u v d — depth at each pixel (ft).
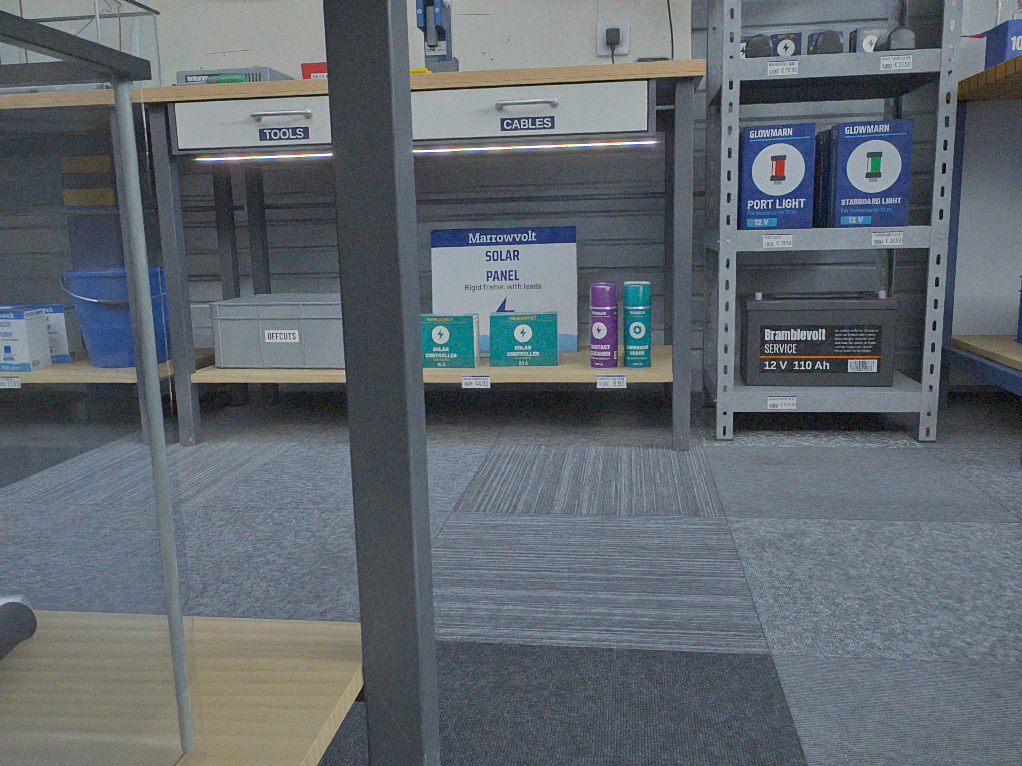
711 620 3.705
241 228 9.081
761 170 6.529
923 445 6.456
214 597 4.069
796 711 3.002
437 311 7.710
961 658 3.333
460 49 7.475
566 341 7.618
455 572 4.293
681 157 6.105
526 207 8.645
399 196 1.615
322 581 4.224
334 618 3.816
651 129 6.029
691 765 2.718
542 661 3.392
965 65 7.250
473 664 3.382
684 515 5.044
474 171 8.650
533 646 3.515
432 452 6.615
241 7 7.663
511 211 8.672
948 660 3.320
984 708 2.991
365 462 1.714
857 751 2.768
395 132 1.593
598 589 4.049
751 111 8.201
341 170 1.616
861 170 6.426
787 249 6.425
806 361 6.773
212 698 1.684
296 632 1.953
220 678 1.759
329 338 6.964
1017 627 3.572
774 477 5.746
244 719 1.608
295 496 5.598
